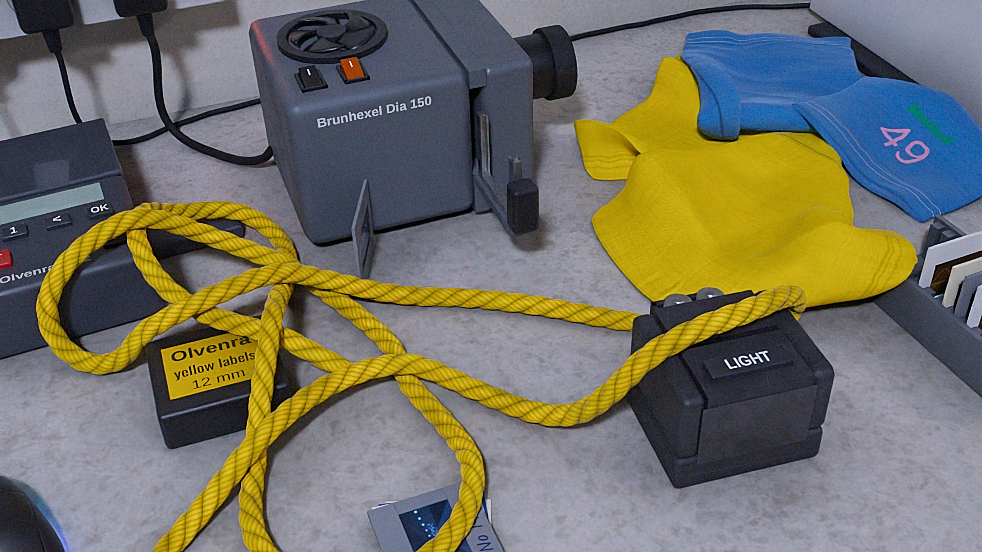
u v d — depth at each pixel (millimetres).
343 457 542
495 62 644
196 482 533
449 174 672
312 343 569
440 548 473
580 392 573
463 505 492
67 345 592
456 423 543
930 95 743
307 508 518
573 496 518
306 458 543
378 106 627
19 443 557
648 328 523
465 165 672
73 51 776
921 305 584
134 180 751
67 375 597
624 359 592
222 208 681
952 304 576
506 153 678
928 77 792
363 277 639
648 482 523
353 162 643
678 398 489
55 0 696
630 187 678
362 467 537
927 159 721
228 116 817
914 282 588
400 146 648
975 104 753
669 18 918
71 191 659
